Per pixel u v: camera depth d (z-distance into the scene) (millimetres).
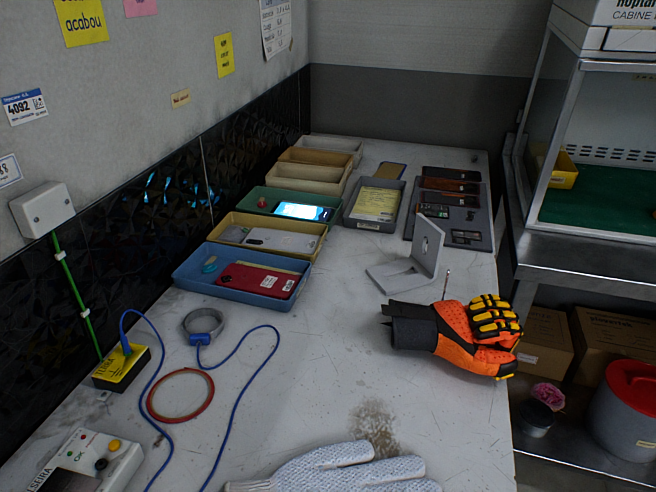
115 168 647
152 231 745
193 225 870
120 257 679
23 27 483
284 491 499
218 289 777
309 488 503
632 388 1192
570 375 1463
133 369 633
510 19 1221
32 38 494
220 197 964
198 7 787
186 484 518
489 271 874
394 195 1133
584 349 1383
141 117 684
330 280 841
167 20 710
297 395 621
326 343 705
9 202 493
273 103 1172
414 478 521
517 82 1297
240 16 939
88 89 578
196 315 746
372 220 1025
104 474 494
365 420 590
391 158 1354
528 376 1464
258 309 769
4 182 487
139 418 589
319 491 501
